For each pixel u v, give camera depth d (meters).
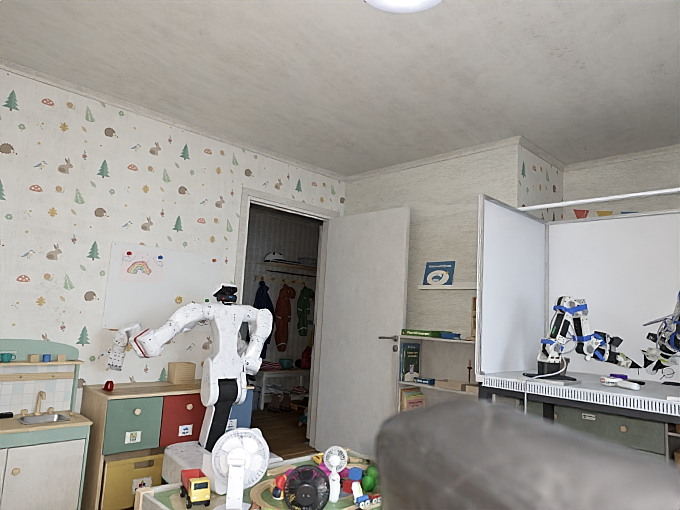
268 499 1.818
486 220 2.606
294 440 4.471
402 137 3.511
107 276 3.068
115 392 2.738
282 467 2.169
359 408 3.864
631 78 2.520
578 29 2.136
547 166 3.737
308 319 6.848
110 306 3.061
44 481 2.456
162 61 2.621
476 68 2.509
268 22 2.214
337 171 4.420
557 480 0.276
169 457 2.595
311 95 2.924
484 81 2.638
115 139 3.145
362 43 2.340
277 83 2.796
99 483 2.578
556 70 2.484
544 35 2.194
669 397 1.875
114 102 3.134
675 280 2.620
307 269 6.692
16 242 2.735
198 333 3.485
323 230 4.539
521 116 3.048
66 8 2.196
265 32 2.295
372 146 3.729
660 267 2.677
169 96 3.050
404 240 3.753
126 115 3.202
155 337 2.497
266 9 2.120
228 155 3.733
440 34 2.231
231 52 2.489
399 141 3.592
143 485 2.739
